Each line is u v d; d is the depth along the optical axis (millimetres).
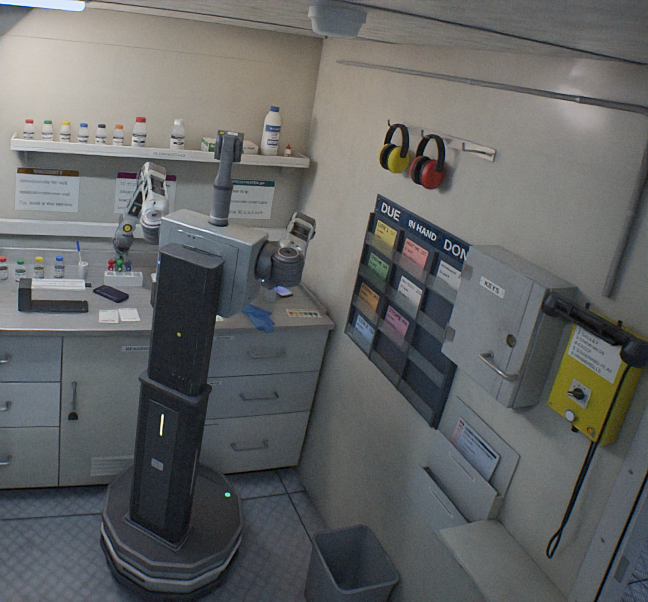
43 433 2100
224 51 2484
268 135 2519
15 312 2051
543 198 1310
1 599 1733
